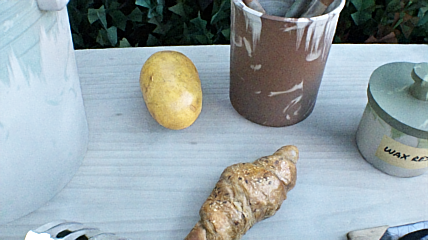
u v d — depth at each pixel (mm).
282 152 393
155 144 439
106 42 808
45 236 212
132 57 555
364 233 351
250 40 382
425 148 365
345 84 514
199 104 430
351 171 412
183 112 414
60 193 391
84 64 545
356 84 514
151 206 382
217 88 507
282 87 408
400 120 348
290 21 345
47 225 226
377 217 371
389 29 756
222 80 518
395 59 555
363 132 415
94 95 498
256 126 459
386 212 375
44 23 282
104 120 466
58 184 382
